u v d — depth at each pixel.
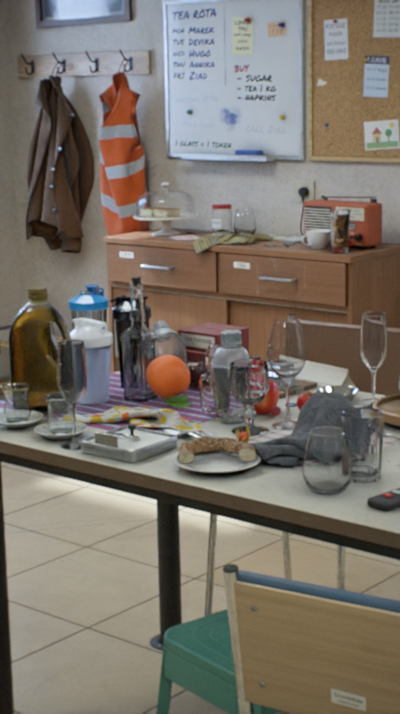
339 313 4.752
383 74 4.875
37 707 3.160
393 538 2.139
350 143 5.020
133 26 5.641
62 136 5.849
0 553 2.956
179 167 5.610
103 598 3.822
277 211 5.316
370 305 4.770
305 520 2.250
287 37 5.125
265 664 1.787
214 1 5.319
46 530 4.416
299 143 5.174
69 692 3.234
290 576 3.828
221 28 5.324
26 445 2.696
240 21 5.255
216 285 5.049
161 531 3.425
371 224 4.807
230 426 2.812
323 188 5.154
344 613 1.687
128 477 2.511
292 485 2.393
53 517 4.548
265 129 5.268
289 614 1.734
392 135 4.895
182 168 5.600
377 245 4.929
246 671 1.809
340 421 2.560
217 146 5.440
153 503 4.677
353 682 1.719
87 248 6.048
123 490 2.652
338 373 3.317
